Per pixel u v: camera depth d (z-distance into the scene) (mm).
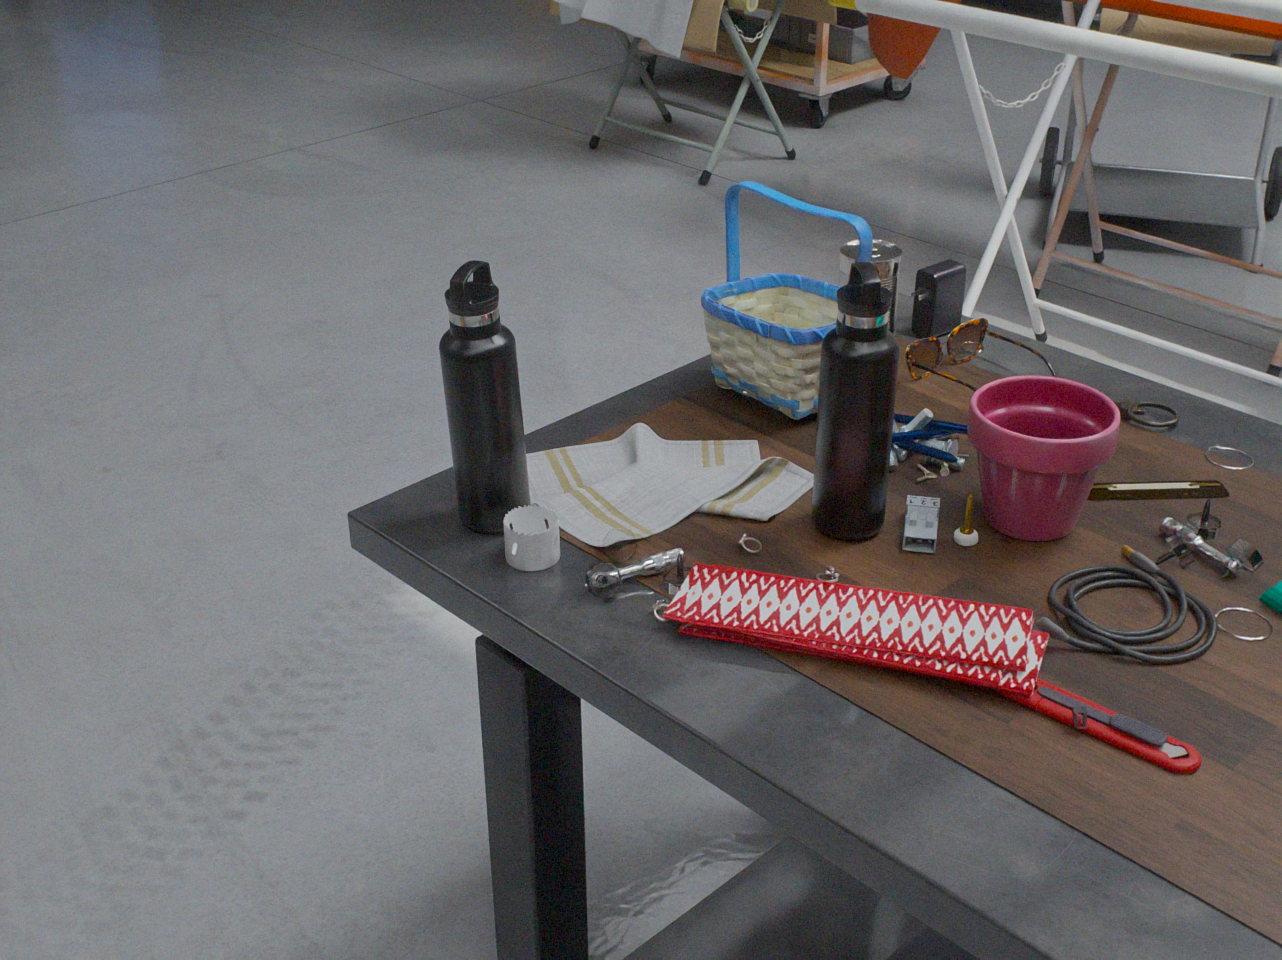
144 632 2719
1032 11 6608
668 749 1306
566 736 1644
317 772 2393
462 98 5589
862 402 1436
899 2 3070
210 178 4835
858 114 5396
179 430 3376
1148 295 3999
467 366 1433
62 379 3599
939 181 4779
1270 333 3791
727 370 1764
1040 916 1092
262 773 2392
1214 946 1067
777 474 1628
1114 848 1147
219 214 4553
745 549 1500
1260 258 4120
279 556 2932
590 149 5070
